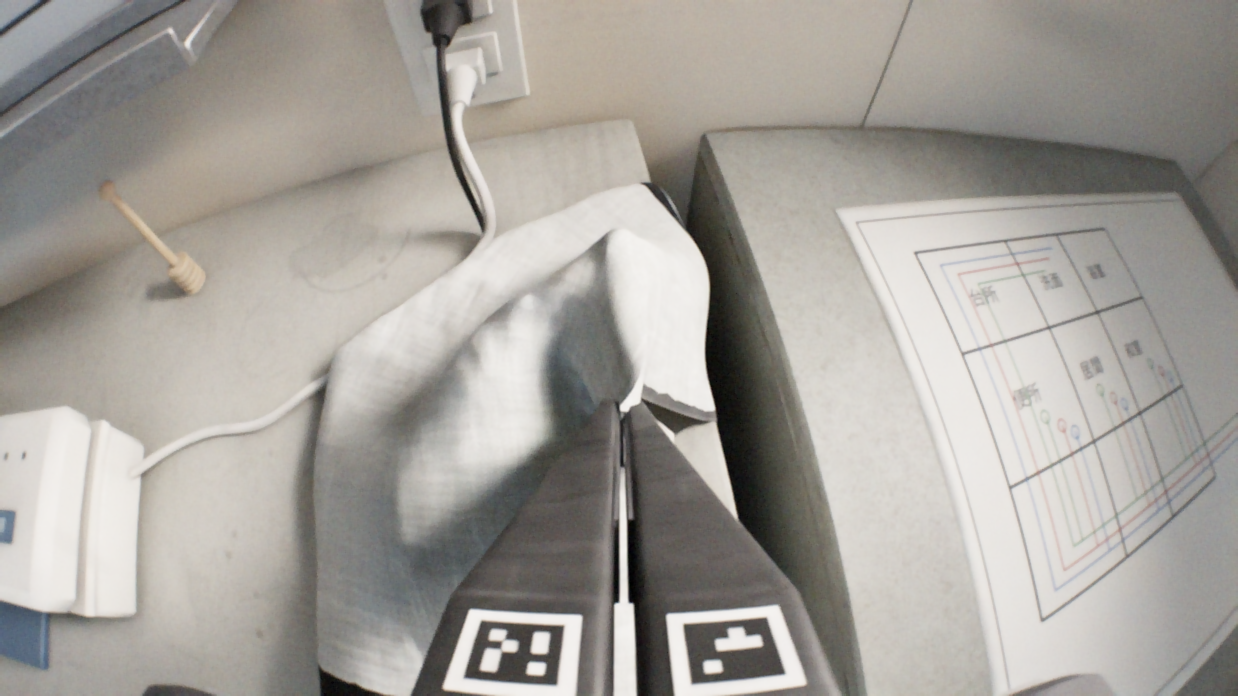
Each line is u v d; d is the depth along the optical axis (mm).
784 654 51
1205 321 296
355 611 164
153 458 220
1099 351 282
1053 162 370
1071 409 264
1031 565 223
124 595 179
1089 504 235
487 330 161
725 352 400
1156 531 220
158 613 192
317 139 294
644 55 294
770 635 54
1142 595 203
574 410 178
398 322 244
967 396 270
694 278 234
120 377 254
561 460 109
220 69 218
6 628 137
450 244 290
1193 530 216
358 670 154
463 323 246
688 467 104
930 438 260
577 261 160
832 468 255
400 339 241
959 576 226
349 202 308
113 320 274
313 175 320
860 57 305
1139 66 281
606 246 153
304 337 266
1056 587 215
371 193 310
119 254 302
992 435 259
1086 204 348
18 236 239
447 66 249
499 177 312
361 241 293
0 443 151
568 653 53
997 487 245
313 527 222
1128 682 179
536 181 309
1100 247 326
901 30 282
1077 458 249
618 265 152
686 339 212
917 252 314
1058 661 195
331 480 197
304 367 258
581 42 278
